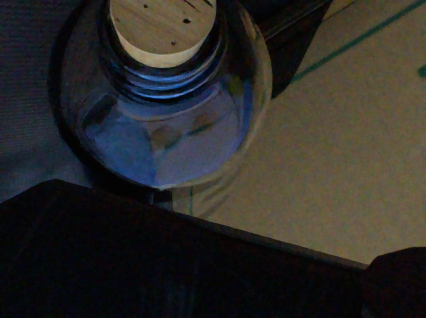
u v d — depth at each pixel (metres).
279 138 0.267
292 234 0.267
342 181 0.261
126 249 0.052
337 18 0.258
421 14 0.249
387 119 0.255
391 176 0.255
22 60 0.211
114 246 0.052
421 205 0.253
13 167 0.289
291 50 0.264
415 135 0.252
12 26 0.191
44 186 0.056
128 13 0.154
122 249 0.052
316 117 0.262
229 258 0.052
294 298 0.050
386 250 0.257
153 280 0.050
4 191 0.311
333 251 0.263
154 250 0.052
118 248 0.052
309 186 0.265
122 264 0.051
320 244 0.264
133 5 0.154
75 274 0.051
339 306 0.050
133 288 0.050
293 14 0.264
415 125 0.252
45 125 0.265
